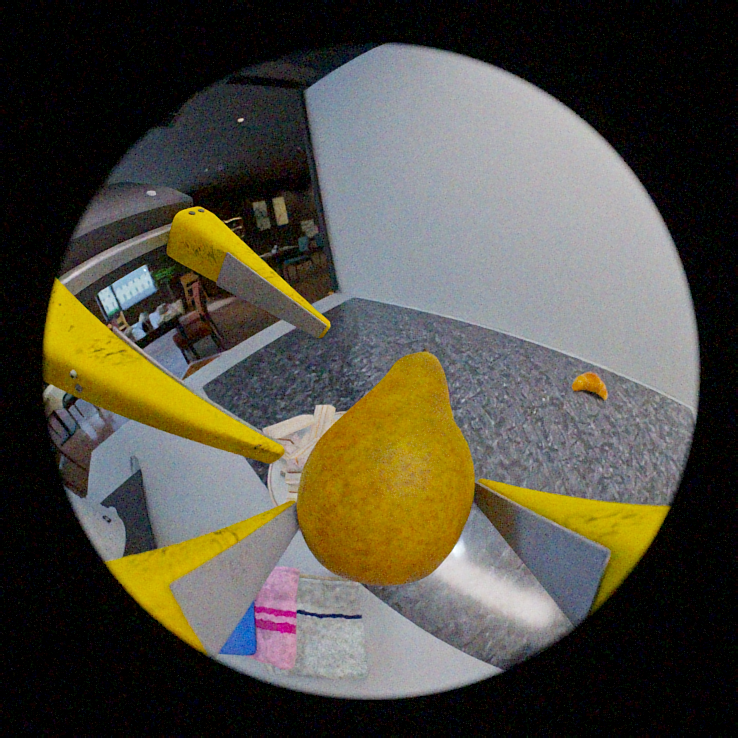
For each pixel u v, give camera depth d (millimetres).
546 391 452
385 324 783
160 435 489
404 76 342
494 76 231
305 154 3827
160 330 1711
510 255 536
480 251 590
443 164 491
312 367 642
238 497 353
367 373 590
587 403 397
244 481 380
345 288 1072
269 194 5726
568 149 265
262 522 59
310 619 179
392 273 852
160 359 2866
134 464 385
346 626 173
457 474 67
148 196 66
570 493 269
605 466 278
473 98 309
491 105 300
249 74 817
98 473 369
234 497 353
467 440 399
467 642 148
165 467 404
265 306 117
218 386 633
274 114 1742
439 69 283
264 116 1715
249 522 57
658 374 346
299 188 6384
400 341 688
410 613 195
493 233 532
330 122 575
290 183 6060
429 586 221
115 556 183
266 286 109
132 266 78
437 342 660
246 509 334
